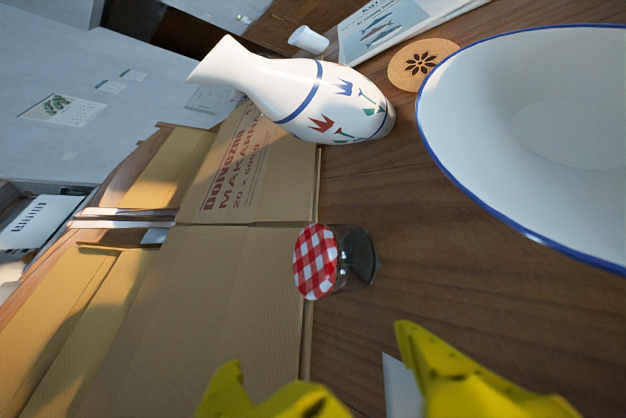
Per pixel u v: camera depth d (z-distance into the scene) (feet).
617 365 0.281
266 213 0.899
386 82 0.949
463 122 0.535
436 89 0.568
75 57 7.143
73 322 1.654
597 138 0.409
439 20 0.930
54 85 6.350
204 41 14.081
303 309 0.582
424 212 0.539
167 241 1.408
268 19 5.850
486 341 0.360
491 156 0.459
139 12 14.123
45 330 1.576
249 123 1.742
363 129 0.615
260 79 0.549
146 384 0.776
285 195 0.888
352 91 0.596
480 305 0.388
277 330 0.575
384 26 1.185
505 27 0.710
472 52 0.545
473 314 0.387
